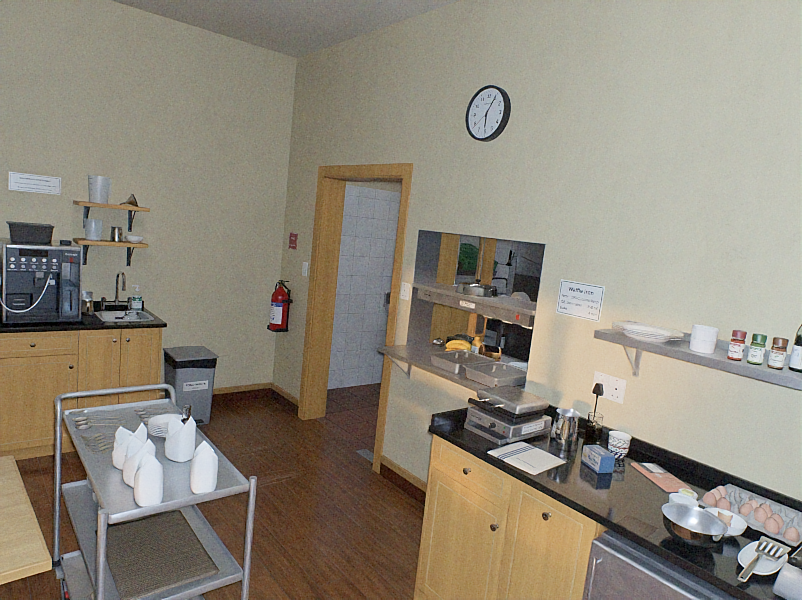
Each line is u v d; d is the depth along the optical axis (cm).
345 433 451.0
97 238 405.1
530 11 282.0
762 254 201.2
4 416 335.6
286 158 487.9
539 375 279.1
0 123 357.9
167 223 434.2
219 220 459.9
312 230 457.8
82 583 220.6
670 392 227.6
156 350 385.9
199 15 395.4
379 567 280.7
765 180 200.3
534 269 676.9
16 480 193.5
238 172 462.9
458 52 322.8
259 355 505.6
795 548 169.0
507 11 293.8
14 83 358.8
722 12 211.2
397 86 367.8
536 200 279.9
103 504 160.1
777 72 197.1
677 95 224.6
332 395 543.6
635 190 238.8
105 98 392.5
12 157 365.0
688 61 221.1
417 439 354.2
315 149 453.0
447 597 236.8
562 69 267.3
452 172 327.4
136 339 376.1
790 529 169.9
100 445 200.0
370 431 461.0
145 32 401.0
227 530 298.6
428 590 246.4
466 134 318.1
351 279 555.3
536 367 280.6
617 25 244.8
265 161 476.1
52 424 352.9
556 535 193.1
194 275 454.9
